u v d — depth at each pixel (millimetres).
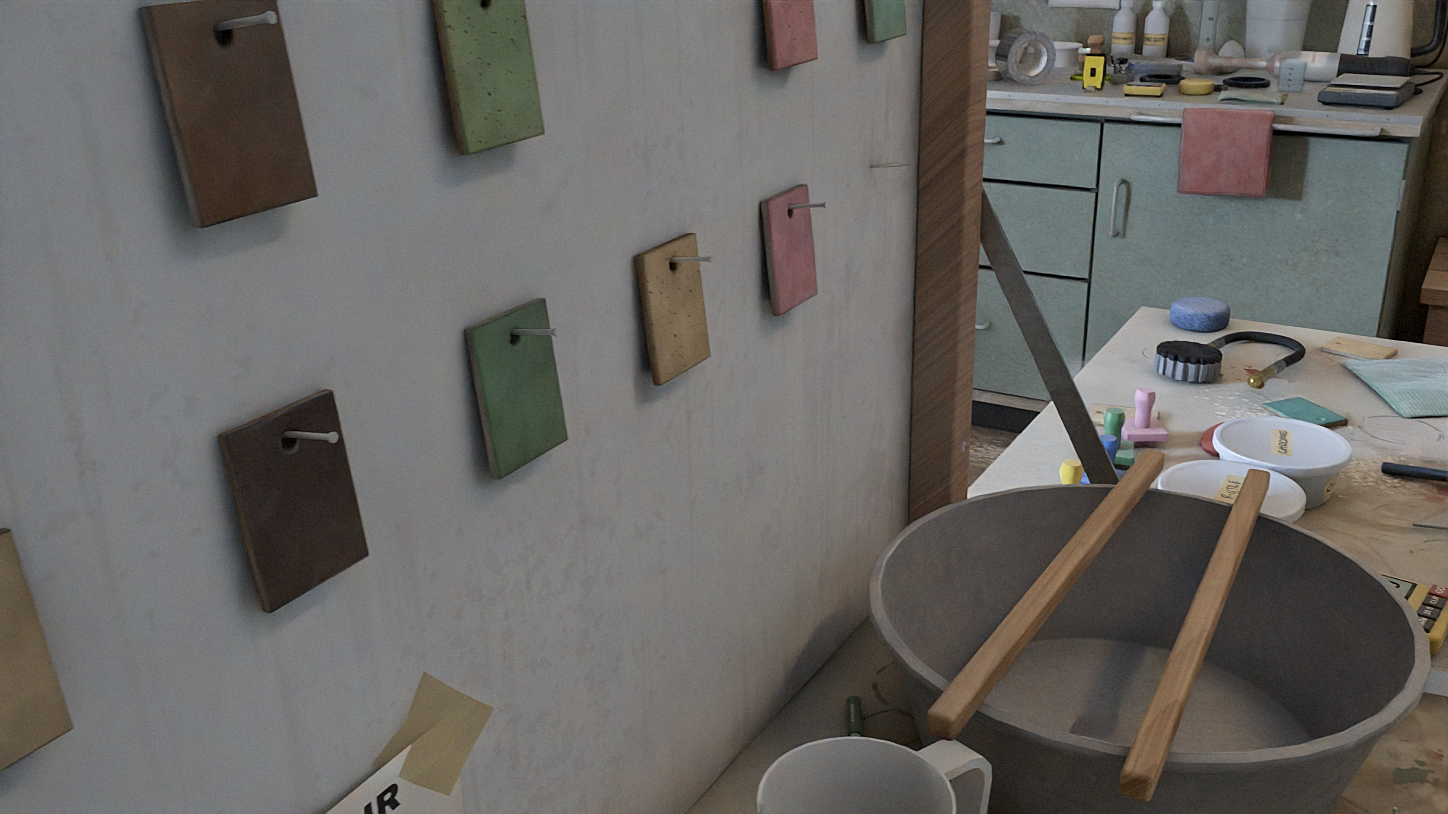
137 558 446
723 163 733
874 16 839
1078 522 994
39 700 410
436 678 593
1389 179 2640
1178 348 1510
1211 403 1439
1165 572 983
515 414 593
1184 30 3378
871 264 931
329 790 547
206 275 451
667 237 697
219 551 476
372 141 506
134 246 425
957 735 777
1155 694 716
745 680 870
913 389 1037
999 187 3061
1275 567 932
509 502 618
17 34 381
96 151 408
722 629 829
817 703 938
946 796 659
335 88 485
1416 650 777
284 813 526
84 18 397
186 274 444
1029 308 1005
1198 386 1487
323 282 496
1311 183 2716
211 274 452
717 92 715
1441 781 844
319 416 497
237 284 463
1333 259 2744
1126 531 990
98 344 420
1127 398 1458
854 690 952
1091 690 942
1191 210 2857
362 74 495
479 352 570
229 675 490
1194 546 972
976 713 735
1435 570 1092
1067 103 2891
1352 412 1407
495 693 634
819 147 831
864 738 694
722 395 777
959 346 1007
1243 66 3049
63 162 399
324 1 474
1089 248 3001
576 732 703
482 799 640
